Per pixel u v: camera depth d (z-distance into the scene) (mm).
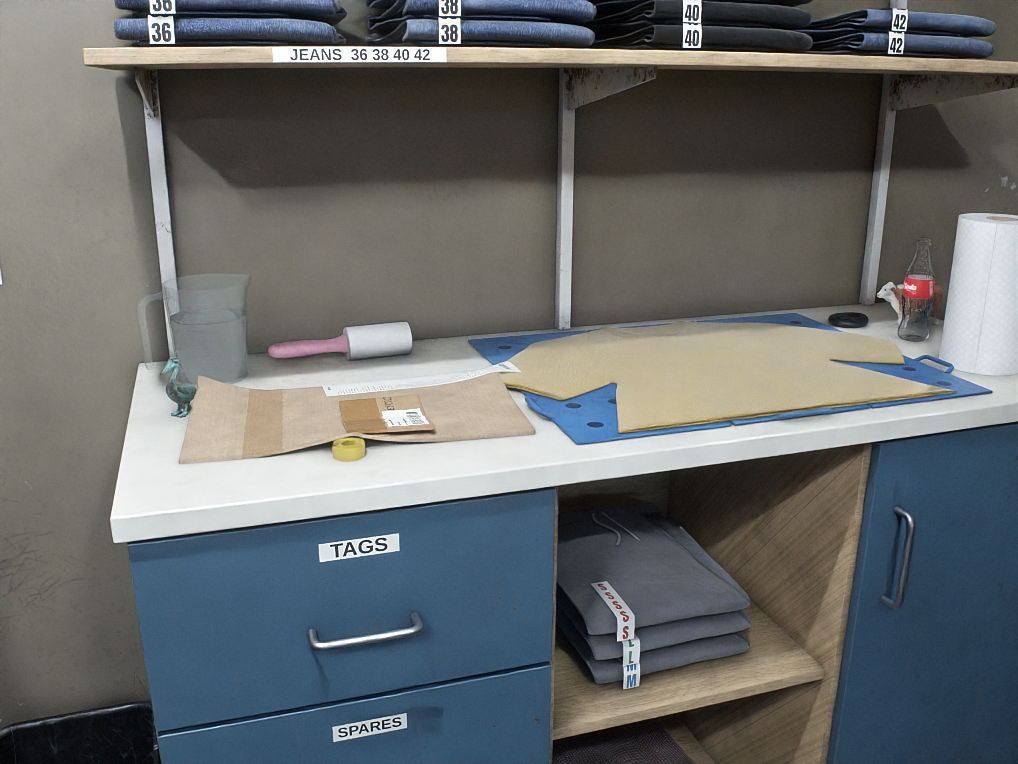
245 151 1412
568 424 1182
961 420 1250
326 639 1060
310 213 1470
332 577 1039
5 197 1327
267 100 1400
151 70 1317
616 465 1100
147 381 1364
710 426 1177
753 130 1663
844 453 1287
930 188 1819
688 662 1359
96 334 1423
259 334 1501
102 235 1384
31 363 1406
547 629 1150
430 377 1369
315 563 1027
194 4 1000
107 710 1566
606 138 1583
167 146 1376
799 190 1728
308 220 1472
